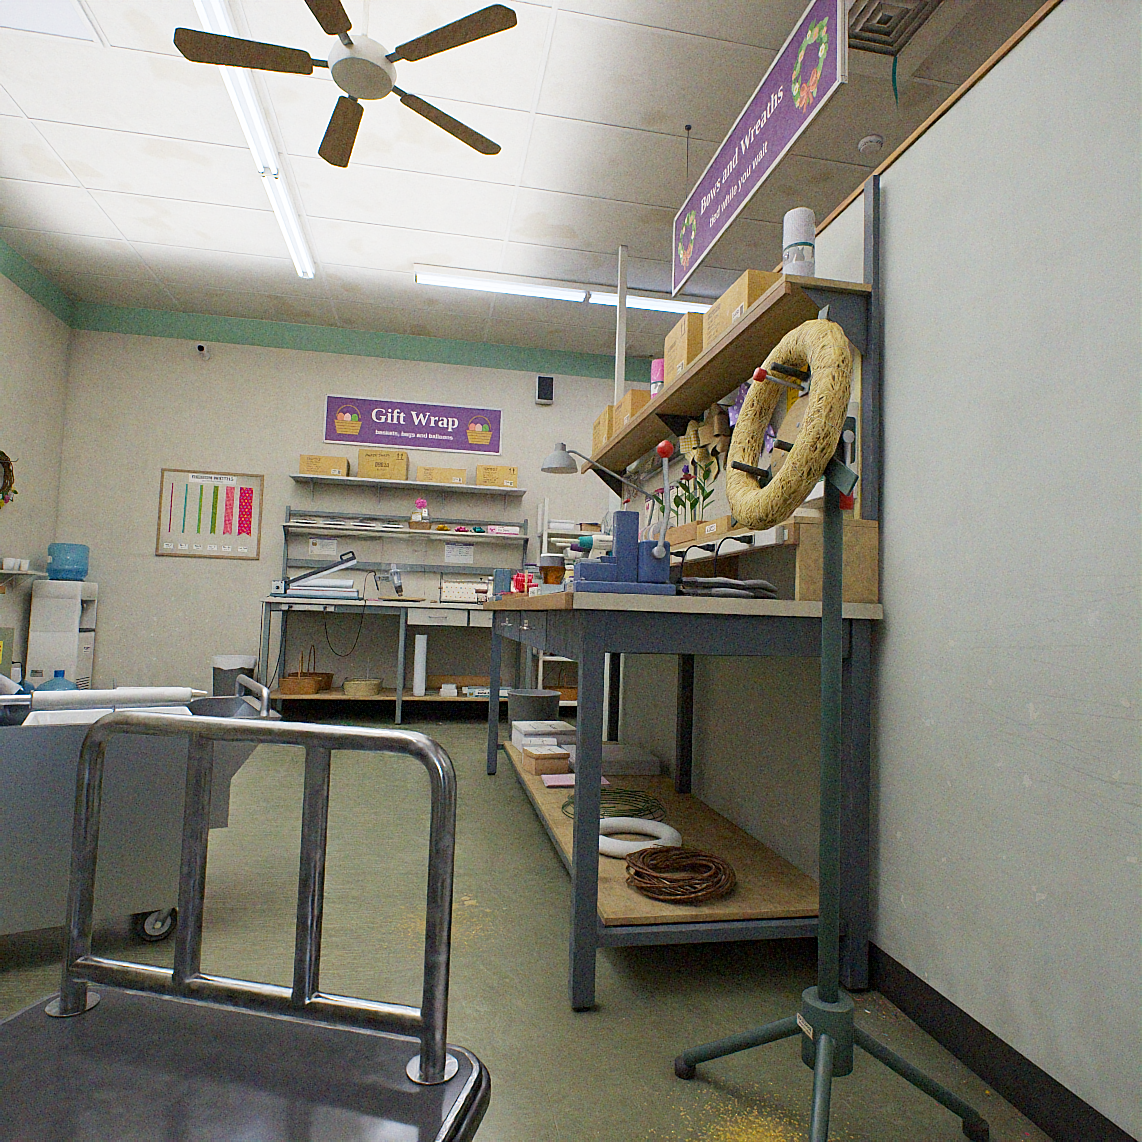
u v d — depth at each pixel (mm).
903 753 1649
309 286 5398
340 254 4891
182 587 5832
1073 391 1249
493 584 3693
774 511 1148
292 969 1708
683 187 3999
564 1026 1510
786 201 4099
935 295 1611
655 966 1783
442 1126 793
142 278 5351
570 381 6526
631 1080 1341
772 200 4094
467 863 2467
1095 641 1187
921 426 1638
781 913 1708
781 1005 1621
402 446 6204
